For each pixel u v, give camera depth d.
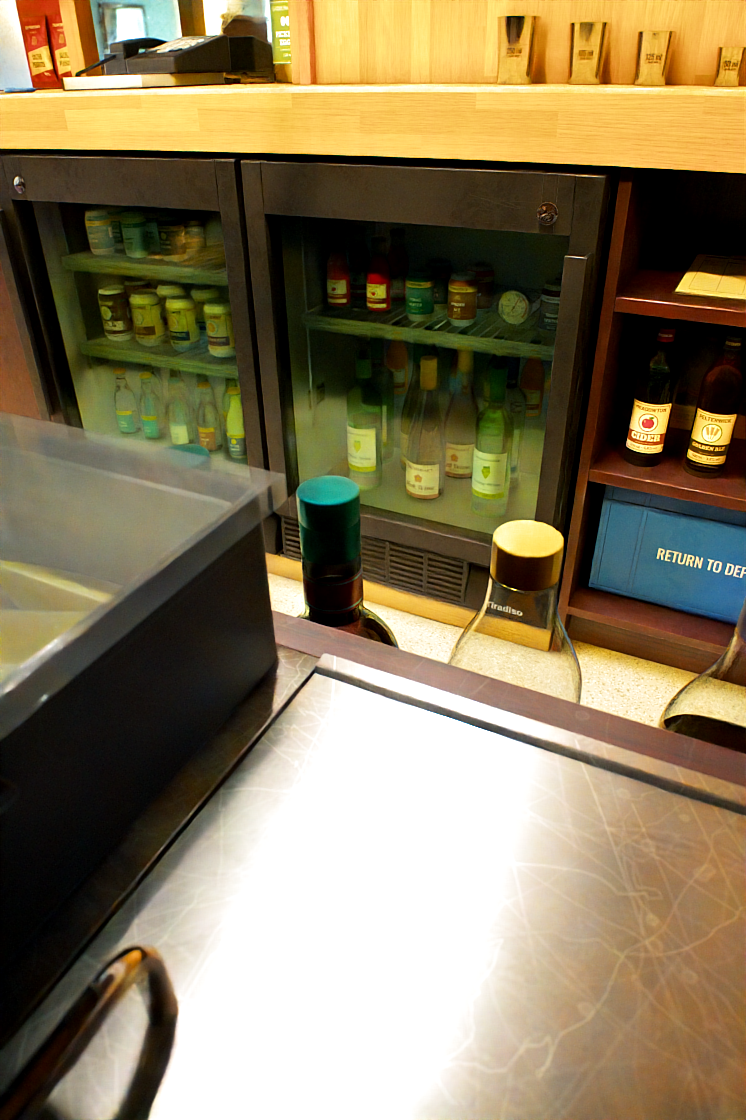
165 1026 0.185
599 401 1.196
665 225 1.438
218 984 0.194
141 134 1.286
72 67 1.620
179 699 0.249
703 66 1.114
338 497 0.359
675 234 1.492
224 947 0.202
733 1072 0.174
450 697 0.279
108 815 0.229
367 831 0.233
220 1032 0.184
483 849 0.227
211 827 0.235
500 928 0.206
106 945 0.203
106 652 0.211
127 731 0.228
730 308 1.053
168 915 0.210
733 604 1.330
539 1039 0.181
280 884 0.218
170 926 0.207
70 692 0.202
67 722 0.203
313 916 0.209
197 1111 0.169
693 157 0.949
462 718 0.273
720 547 1.288
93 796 0.220
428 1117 0.168
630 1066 0.176
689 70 1.124
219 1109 0.169
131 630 0.219
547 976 0.194
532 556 0.316
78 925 0.215
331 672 0.293
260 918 0.209
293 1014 0.187
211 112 1.209
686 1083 0.172
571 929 0.205
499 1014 0.186
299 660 0.312
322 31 1.331
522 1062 0.177
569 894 0.214
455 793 0.245
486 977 0.194
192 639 0.248
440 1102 0.170
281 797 0.244
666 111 0.937
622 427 1.408
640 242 1.206
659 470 1.258
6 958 0.202
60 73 1.881
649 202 1.197
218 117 1.208
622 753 0.255
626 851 0.225
